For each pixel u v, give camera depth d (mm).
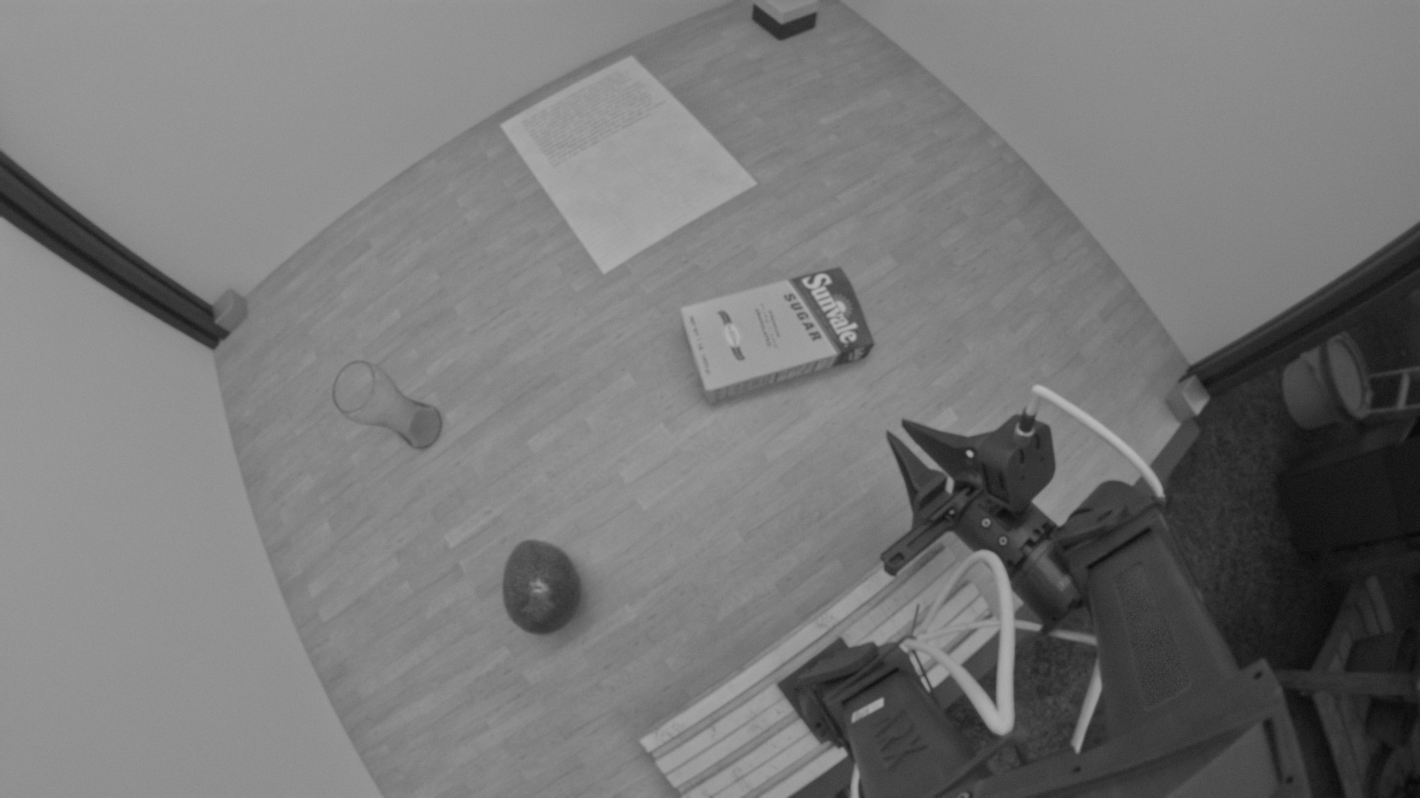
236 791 290
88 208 342
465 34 551
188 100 365
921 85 697
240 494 533
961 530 390
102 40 238
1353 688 802
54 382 284
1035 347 589
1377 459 887
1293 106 291
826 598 521
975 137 672
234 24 344
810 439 563
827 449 560
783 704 458
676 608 520
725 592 524
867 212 634
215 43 343
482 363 587
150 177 389
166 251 470
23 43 162
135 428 389
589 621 517
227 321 589
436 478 554
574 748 483
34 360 262
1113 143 518
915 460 428
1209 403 1405
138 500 356
